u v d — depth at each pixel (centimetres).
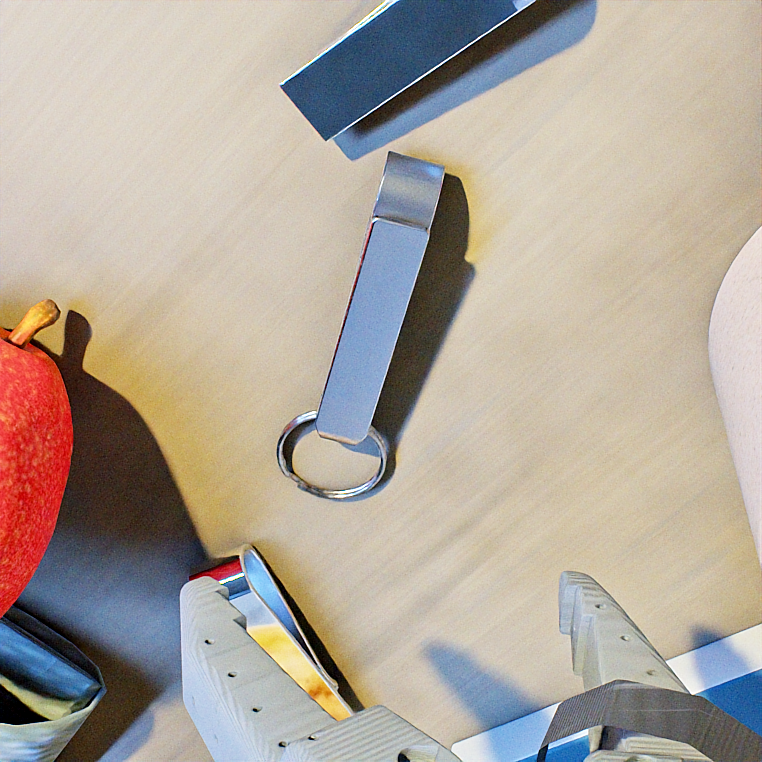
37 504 28.6
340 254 29.9
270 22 27.4
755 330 26.7
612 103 27.8
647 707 20.4
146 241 30.0
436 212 29.2
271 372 31.6
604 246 29.4
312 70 27.0
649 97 27.6
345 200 29.2
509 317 30.4
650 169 28.4
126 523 34.1
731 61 27.2
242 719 22.1
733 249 29.2
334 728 20.4
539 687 36.0
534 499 32.9
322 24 27.3
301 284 30.3
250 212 29.5
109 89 28.3
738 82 27.4
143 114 28.5
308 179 29.0
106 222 29.9
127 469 33.2
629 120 27.9
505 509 33.1
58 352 31.7
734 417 26.9
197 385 31.9
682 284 29.7
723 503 32.6
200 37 27.6
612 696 20.7
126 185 29.4
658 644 35.0
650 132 28.0
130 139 28.8
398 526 33.6
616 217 29.0
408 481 32.9
